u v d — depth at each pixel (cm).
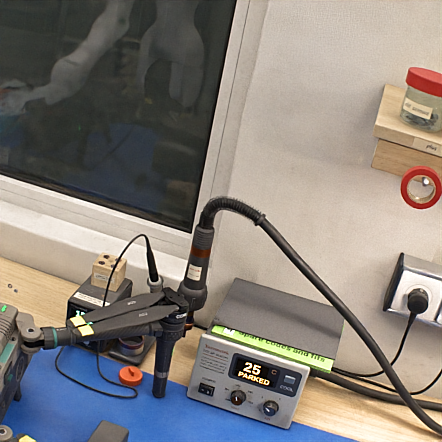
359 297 126.4
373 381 132.2
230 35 120.8
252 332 116.6
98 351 120.7
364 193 117.8
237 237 128.8
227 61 123.1
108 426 102.1
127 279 130.9
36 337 100.0
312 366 112.2
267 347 114.0
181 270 139.6
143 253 142.7
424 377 129.4
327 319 123.9
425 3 101.1
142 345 125.3
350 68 109.4
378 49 106.7
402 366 129.9
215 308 137.0
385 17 104.1
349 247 122.9
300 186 120.8
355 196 118.5
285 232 125.4
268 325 119.2
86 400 114.0
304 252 126.0
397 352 123.1
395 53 106.1
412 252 119.5
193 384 117.7
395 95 102.5
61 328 103.3
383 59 107.1
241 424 115.7
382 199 117.2
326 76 111.2
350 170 116.8
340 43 108.2
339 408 123.6
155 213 146.5
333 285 127.0
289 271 128.5
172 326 108.9
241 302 124.1
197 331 137.6
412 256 119.4
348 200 119.2
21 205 150.4
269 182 122.3
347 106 112.3
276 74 113.7
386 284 123.7
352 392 128.3
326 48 109.2
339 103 112.5
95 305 121.8
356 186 117.7
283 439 113.9
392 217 118.0
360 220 120.1
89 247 140.9
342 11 105.8
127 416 112.6
